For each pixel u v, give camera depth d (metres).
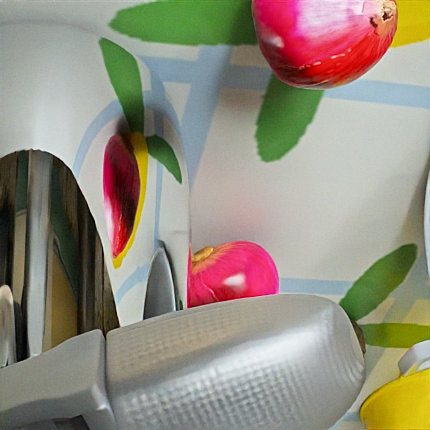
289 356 0.130
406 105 0.316
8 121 0.245
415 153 0.333
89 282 0.225
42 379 0.134
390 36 0.254
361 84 0.307
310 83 0.258
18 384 0.135
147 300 0.235
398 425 0.441
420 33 0.293
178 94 0.305
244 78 0.302
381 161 0.335
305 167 0.335
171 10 0.280
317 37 0.247
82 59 0.265
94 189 0.241
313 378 0.132
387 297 0.398
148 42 0.288
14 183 0.235
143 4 0.277
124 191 0.247
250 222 0.355
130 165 0.253
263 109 0.313
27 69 0.257
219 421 0.130
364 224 0.361
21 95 0.251
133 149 0.257
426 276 0.389
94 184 0.242
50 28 0.270
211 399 0.129
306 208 0.351
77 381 0.131
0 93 0.251
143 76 0.279
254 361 0.130
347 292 0.392
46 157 0.241
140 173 0.254
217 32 0.287
